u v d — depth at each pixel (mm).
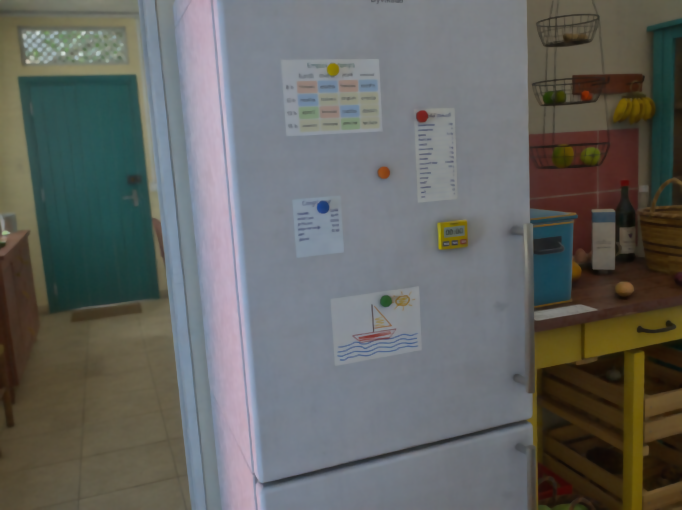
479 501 1567
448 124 1406
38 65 5746
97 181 5993
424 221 1415
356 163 1341
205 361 1993
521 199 1499
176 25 1768
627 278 2109
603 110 2415
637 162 2496
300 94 1279
